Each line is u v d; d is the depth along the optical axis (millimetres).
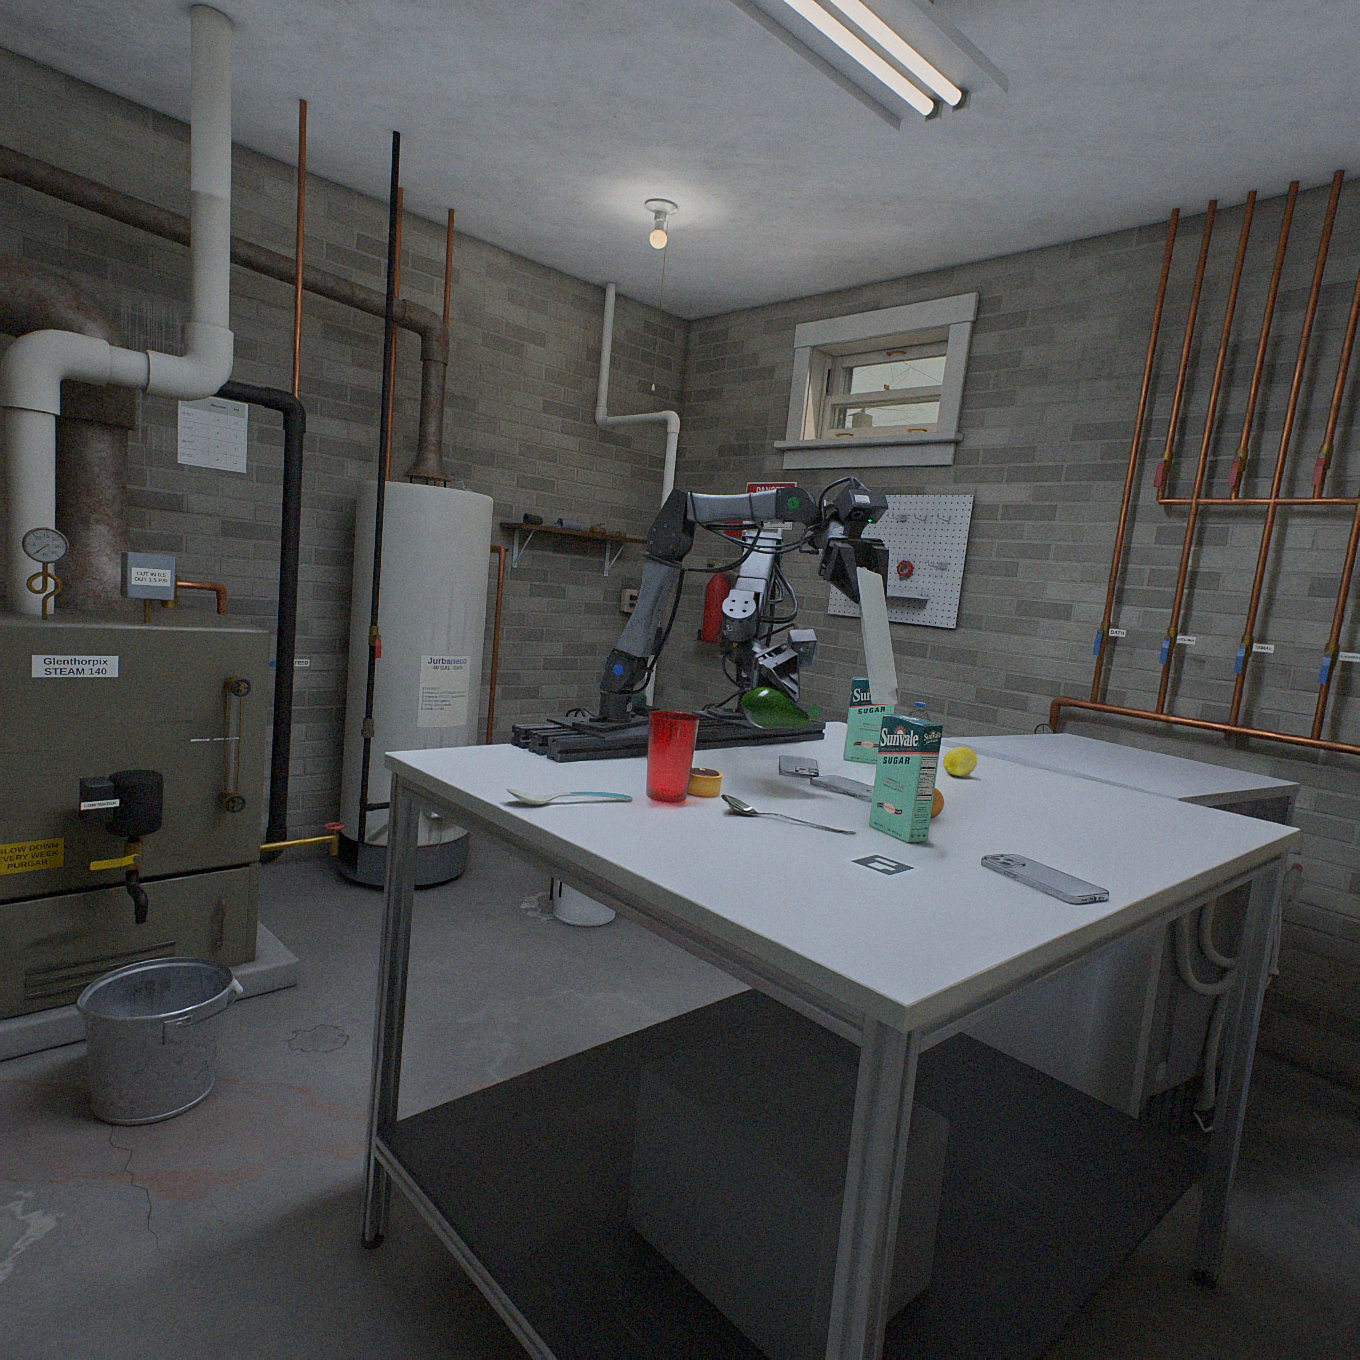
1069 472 3086
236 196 3006
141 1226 1632
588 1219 1413
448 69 2386
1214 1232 1729
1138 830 1510
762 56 2181
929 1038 834
